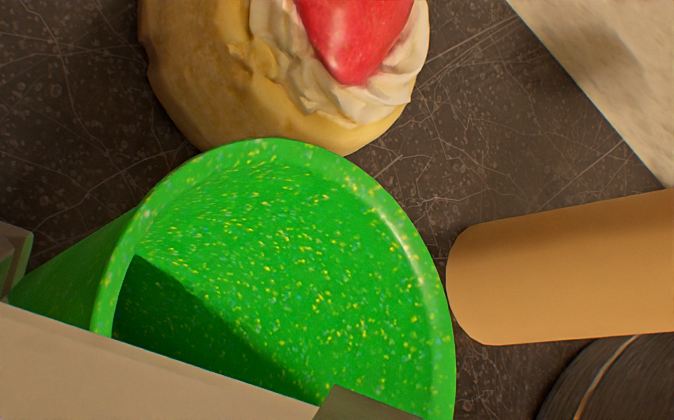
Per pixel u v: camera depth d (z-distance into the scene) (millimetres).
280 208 255
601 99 473
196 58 324
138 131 336
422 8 350
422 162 406
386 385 260
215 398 81
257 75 317
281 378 281
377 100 328
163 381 81
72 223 319
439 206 408
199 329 297
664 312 348
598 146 469
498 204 427
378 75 327
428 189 405
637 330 363
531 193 439
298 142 235
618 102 470
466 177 418
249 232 267
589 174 462
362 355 265
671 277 339
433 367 253
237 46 317
